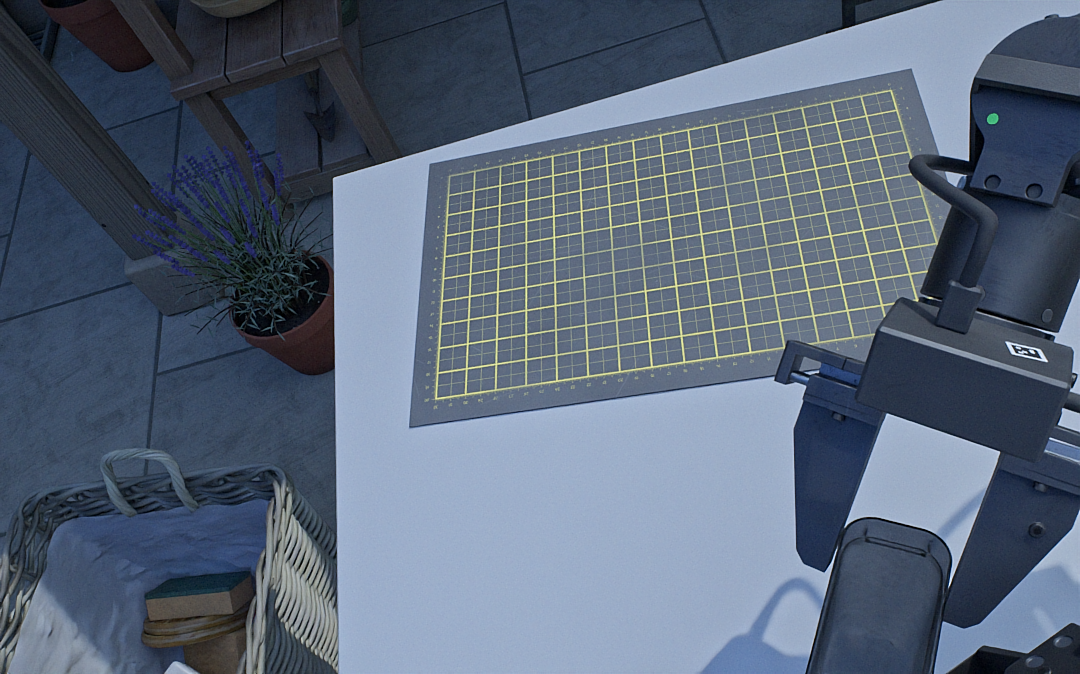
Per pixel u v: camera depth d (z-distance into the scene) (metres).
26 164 2.781
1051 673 0.273
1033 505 0.423
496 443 0.795
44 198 2.670
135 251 2.147
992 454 0.688
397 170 1.003
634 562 0.711
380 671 0.714
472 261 0.906
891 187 0.833
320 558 1.503
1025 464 0.418
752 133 0.906
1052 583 0.632
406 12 2.717
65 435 2.175
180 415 2.124
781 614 0.665
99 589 1.637
